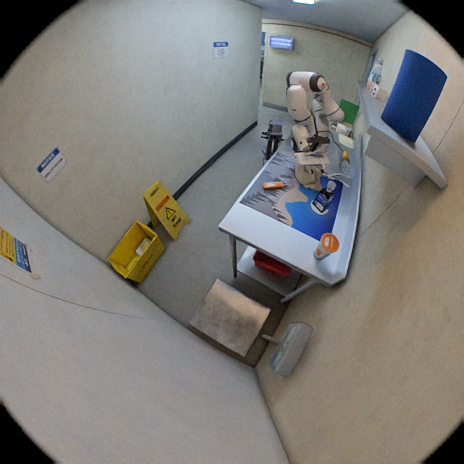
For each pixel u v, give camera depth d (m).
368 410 0.152
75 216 0.927
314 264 0.729
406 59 0.094
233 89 1.787
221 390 0.534
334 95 2.429
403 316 0.227
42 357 0.118
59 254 0.570
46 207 0.660
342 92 2.271
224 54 1.230
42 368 0.100
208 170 2.295
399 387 0.130
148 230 1.537
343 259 0.673
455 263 0.133
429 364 0.102
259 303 1.431
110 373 0.254
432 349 0.114
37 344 0.129
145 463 0.076
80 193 0.898
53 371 0.119
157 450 0.119
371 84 0.483
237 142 2.629
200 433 0.224
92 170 0.913
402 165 0.307
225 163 2.361
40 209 0.617
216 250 1.746
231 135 2.418
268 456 0.191
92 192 0.998
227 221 0.831
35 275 0.273
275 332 1.359
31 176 0.470
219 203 2.017
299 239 0.786
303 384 0.441
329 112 0.766
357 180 0.894
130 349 0.437
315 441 0.186
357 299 0.460
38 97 0.246
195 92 1.345
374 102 0.366
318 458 0.131
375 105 0.340
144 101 0.968
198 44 0.912
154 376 0.379
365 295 0.424
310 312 0.841
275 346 1.090
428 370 0.097
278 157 1.062
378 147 0.323
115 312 0.627
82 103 0.553
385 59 0.569
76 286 0.501
